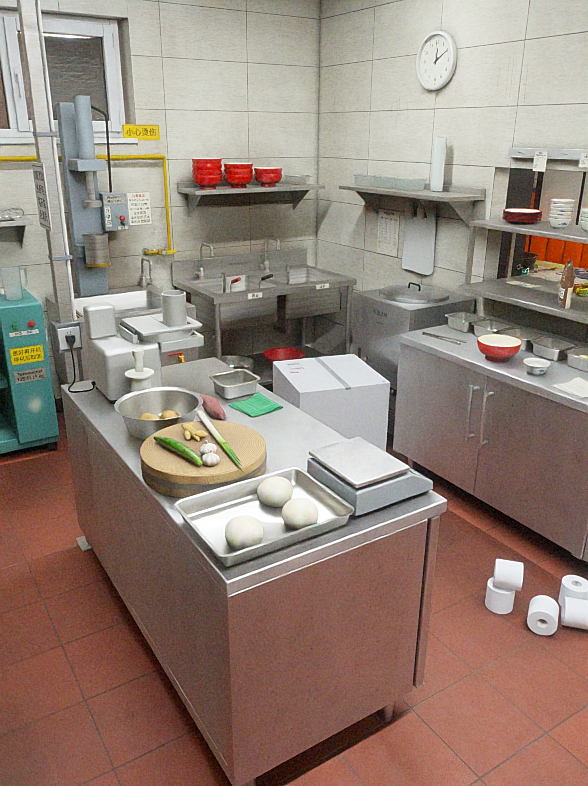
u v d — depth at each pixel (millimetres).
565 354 3009
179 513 1797
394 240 4350
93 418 2389
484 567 2886
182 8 4072
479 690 2249
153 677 2296
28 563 2898
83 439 2525
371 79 4253
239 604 1565
